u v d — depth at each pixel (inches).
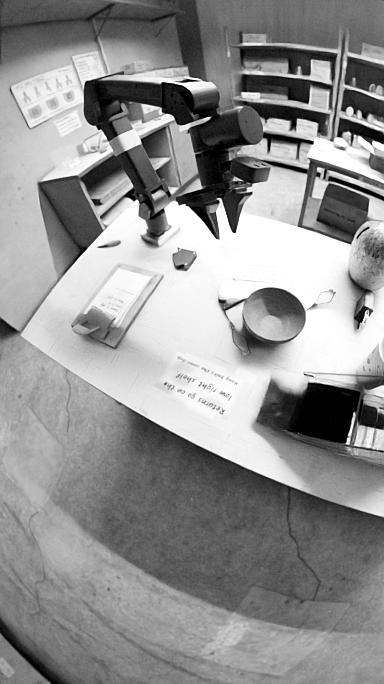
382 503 11.43
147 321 19.64
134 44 36.34
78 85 36.94
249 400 15.93
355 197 52.06
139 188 18.19
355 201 51.11
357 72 36.95
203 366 17.36
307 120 66.06
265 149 89.60
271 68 50.36
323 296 18.67
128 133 14.00
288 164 88.89
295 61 45.54
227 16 31.66
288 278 19.83
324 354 16.56
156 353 18.28
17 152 38.35
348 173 39.64
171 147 68.58
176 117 9.48
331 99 56.72
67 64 27.95
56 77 29.11
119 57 37.87
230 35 41.33
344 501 12.13
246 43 37.86
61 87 33.24
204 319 19.02
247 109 8.16
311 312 18.16
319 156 41.06
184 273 21.39
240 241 22.46
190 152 78.14
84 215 59.11
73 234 71.30
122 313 19.62
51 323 21.21
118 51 35.30
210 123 9.32
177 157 73.35
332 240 21.46
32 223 56.80
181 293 20.43
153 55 46.16
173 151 70.30
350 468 12.99
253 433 14.98
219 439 15.10
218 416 15.73
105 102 10.98
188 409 16.19
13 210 48.48
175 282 21.06
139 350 18.58
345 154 42.36
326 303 18.35
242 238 22.63
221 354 17.59
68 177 45.46
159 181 18.19
